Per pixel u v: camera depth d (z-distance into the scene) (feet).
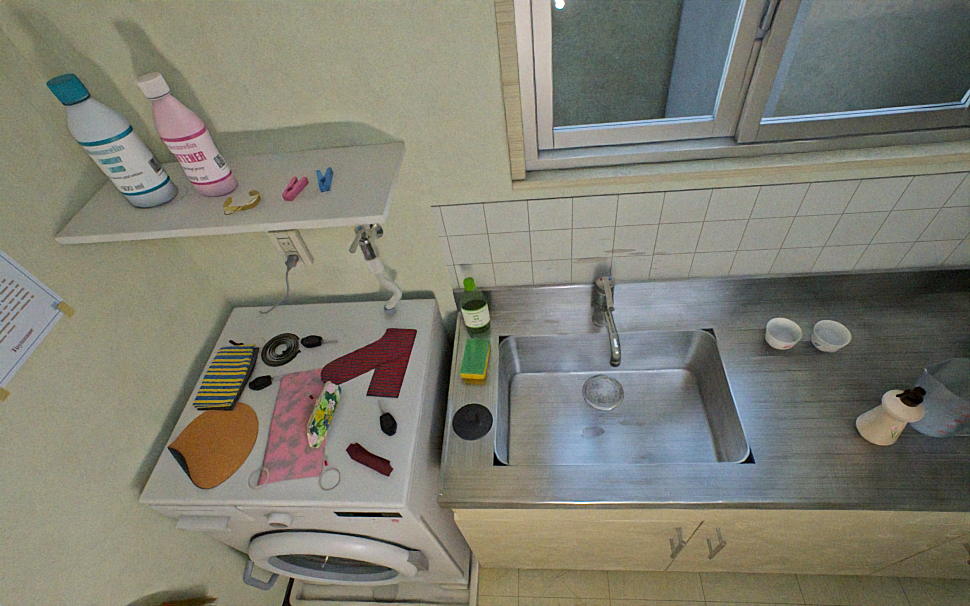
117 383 3.410
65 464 3.026
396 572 4.315
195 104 3.080
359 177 2.998
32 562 2.821
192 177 2.939
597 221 3.664
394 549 3.908
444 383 4.484
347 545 3.709
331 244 3.995
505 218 3.681
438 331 4.328
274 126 3.179
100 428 3.267
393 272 4.225
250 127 3.191
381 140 3.230
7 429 2.716
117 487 3.377
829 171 3.259
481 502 3.366
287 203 2.909
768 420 3.511
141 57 2.863
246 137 3.250
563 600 5.233
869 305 4.049
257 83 2.956
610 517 3.716
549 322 4.329
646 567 4.974
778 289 4.095
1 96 2.761
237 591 4.596
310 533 3.711
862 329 3.908
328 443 3.479
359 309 4.296
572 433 4.217
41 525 2.875
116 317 3.424
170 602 3.674
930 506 3.057
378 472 3.294
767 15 2.635
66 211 3.097
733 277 4.037
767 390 3.663
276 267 4.238
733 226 3.640
